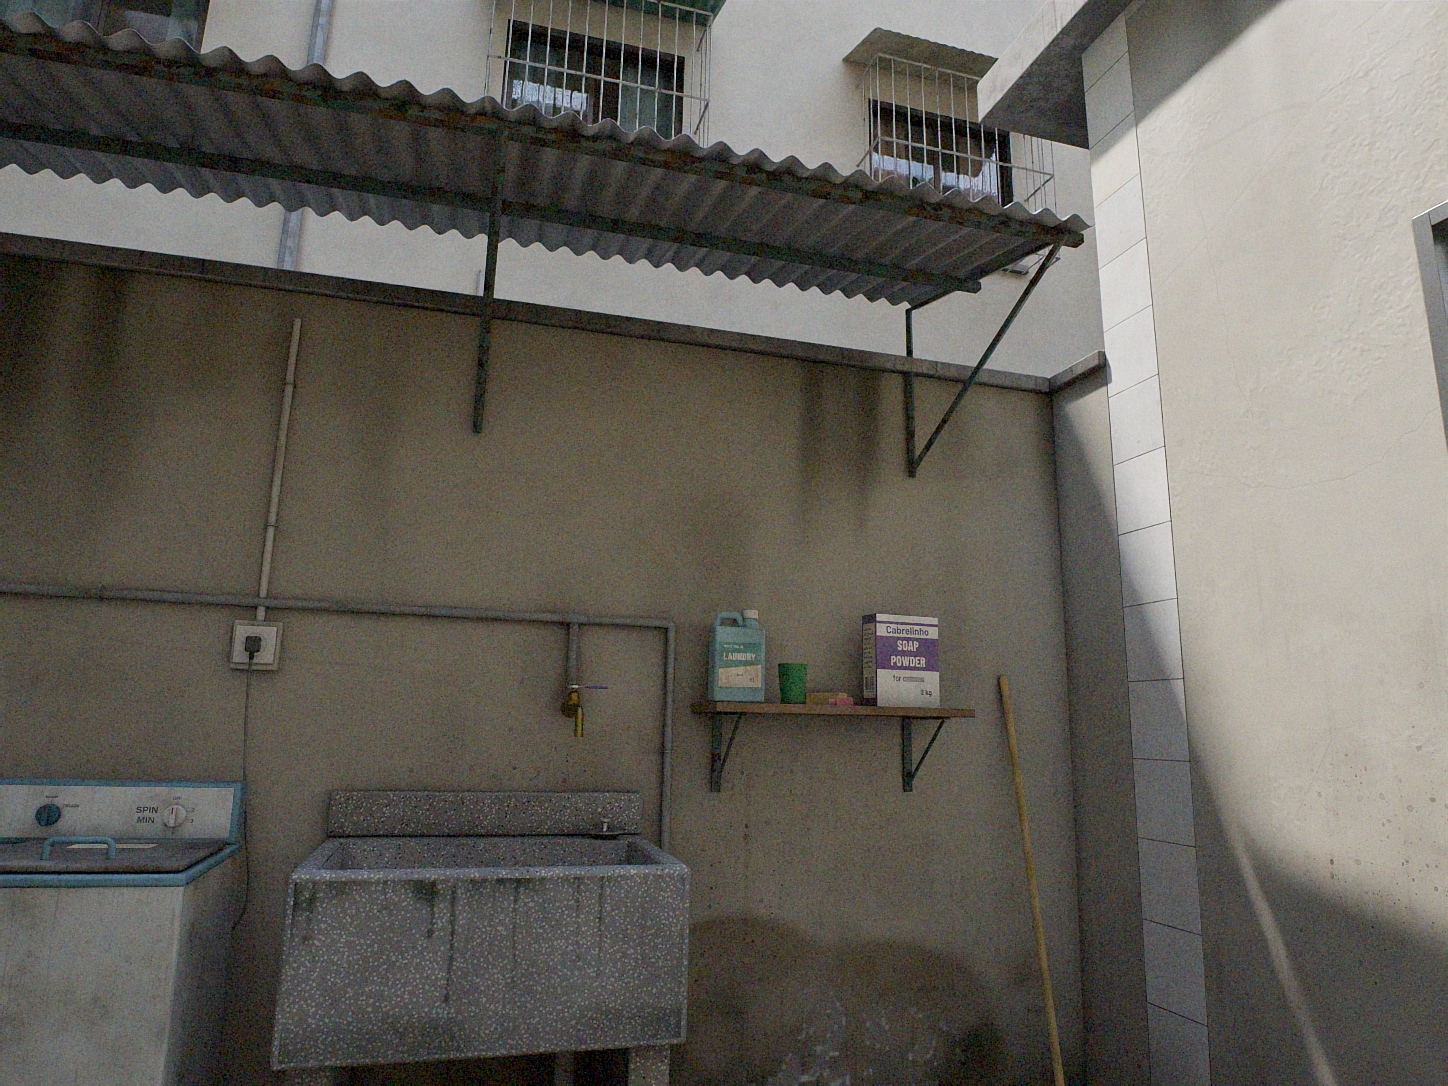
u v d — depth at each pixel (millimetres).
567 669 2231
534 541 2288
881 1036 2293
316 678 2086
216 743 2003
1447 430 1640
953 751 2500
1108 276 2605
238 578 2079
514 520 2284
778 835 2319
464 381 2315
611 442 2394
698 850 2255
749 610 2283
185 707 1999
